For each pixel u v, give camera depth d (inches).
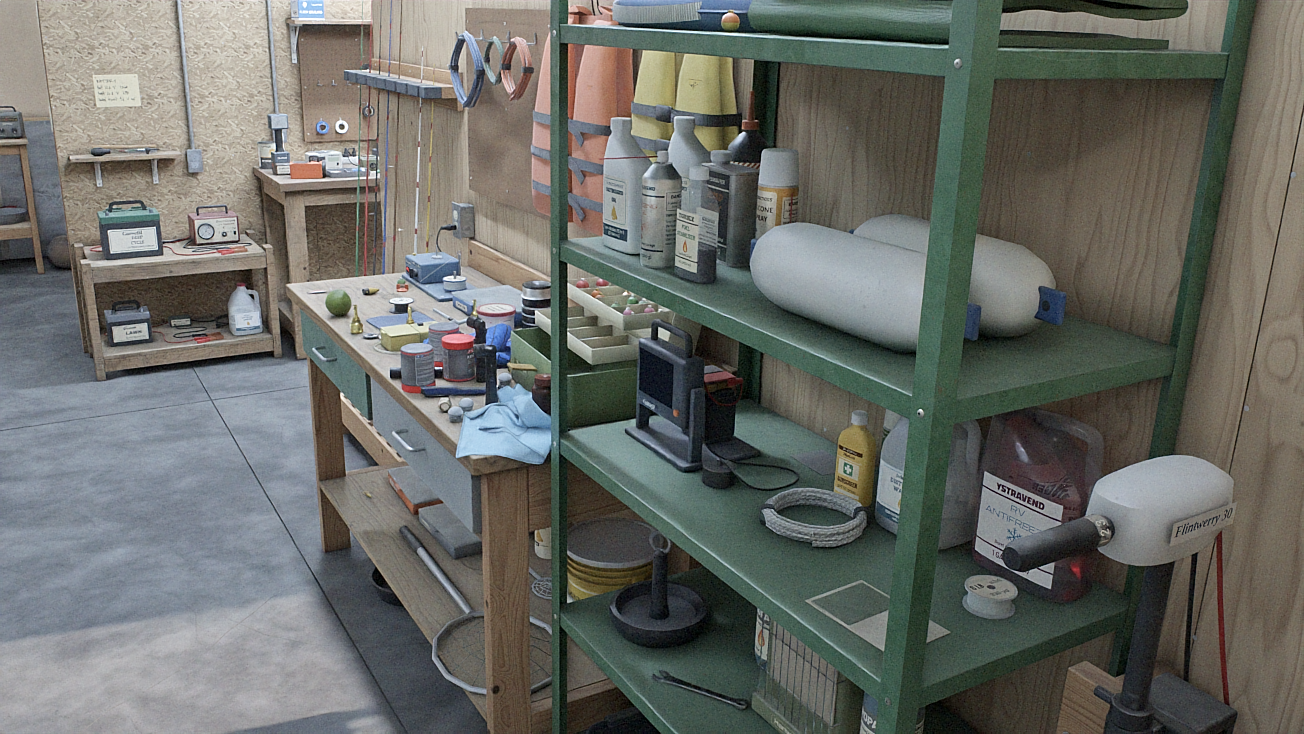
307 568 137.90
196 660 117.93
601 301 94.95
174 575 135.20
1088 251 61.60
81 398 193.71
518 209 129.26
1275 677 55.26
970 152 44.45
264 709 110.13
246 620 125.89
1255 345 53.88
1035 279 55.09
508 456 83.99
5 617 124.78
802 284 57.44
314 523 149.84
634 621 84.43
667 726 74.07
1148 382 59.41
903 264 53.05
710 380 79.79
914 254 53.49
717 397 80.27
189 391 198.65
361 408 112.57
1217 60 51.09
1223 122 52.51
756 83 84.09
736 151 79.69
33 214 274.84
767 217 68.95
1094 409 62.74
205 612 127.26
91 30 202.60
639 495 73.60
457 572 117.35
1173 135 56.07
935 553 50.62
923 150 71.54
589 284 101.13
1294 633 54.07
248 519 150.42
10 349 219.39
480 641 101.81
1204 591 58.28
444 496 92.85
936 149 70.54
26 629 122.56
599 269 73.32
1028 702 70.24
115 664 116.70
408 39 154.22
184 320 221.02
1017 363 53.85
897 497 67.86
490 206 136.57
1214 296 55.37
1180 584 59.38
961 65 43.56
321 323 118.89
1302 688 54.08
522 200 125.51
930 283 46.79
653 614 84.92
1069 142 61.66
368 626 125.48
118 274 199.09
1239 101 52.78
